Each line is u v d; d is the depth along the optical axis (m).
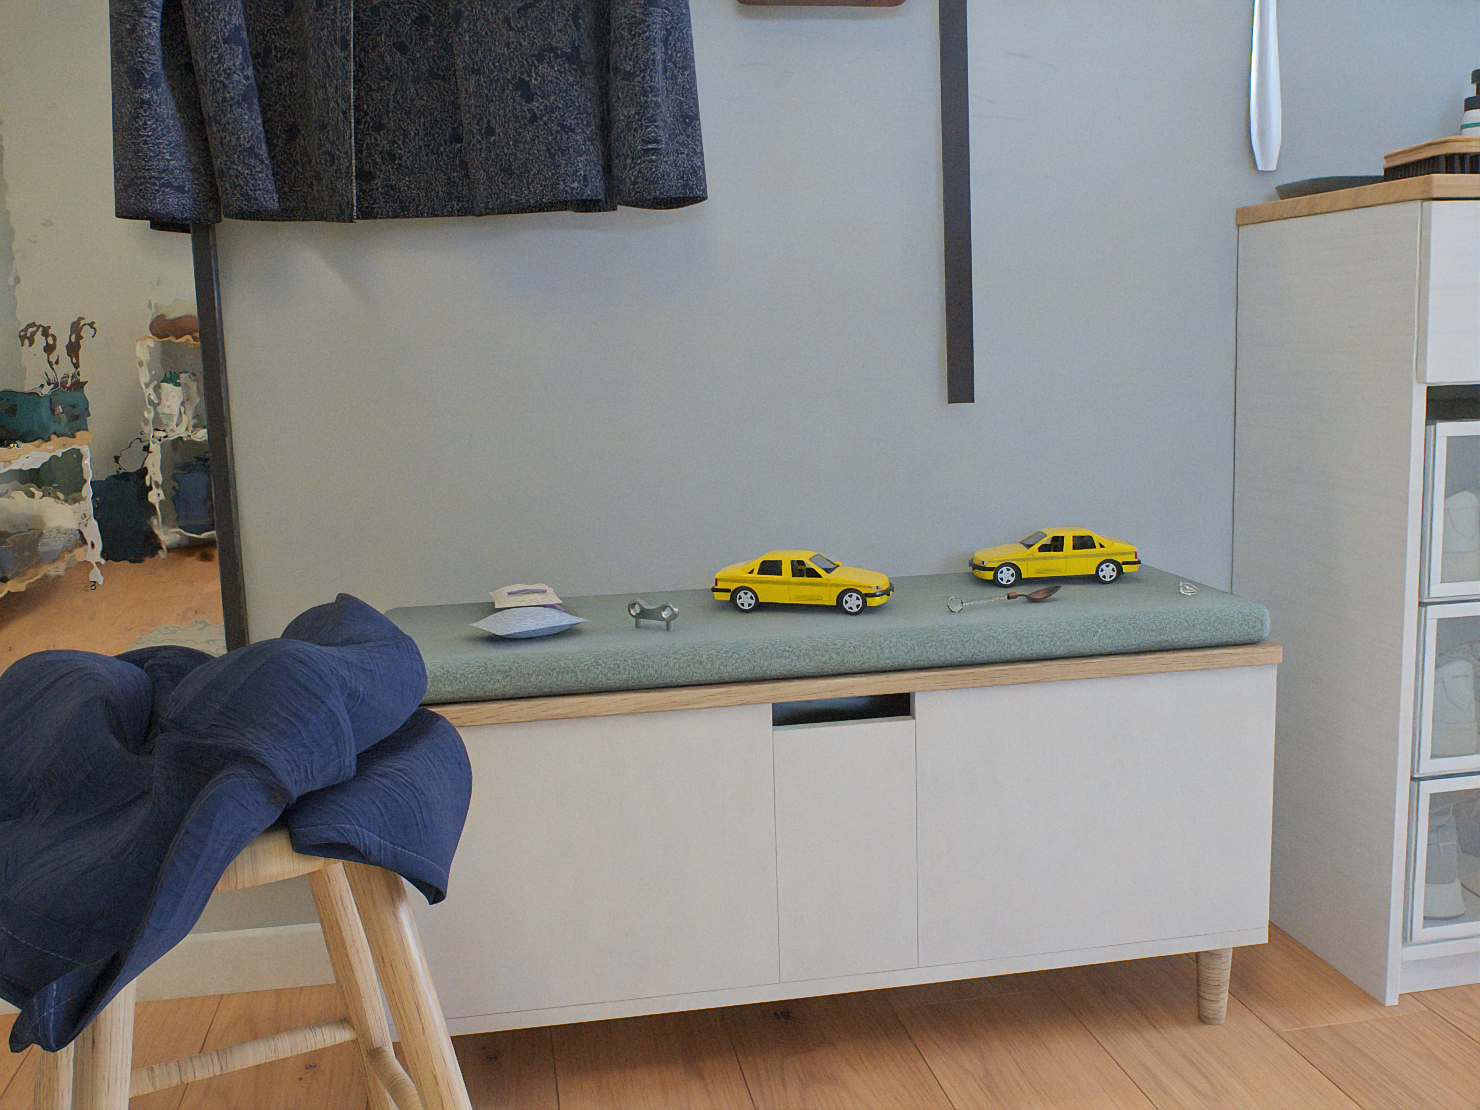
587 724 1.326
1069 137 1.714
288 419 1.602
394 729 0.967
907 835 1.399
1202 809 1.453
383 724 0.951
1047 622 1.393
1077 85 1.706
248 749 0.844
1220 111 1.743
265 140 1.445
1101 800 1.431
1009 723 1.401
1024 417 1.755
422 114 1.532
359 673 0.933
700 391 1.680
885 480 1.735
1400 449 1.472
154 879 0.832
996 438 1.753
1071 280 1.740
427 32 1.520
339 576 1.637
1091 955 1.455
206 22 1.399
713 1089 1.430
